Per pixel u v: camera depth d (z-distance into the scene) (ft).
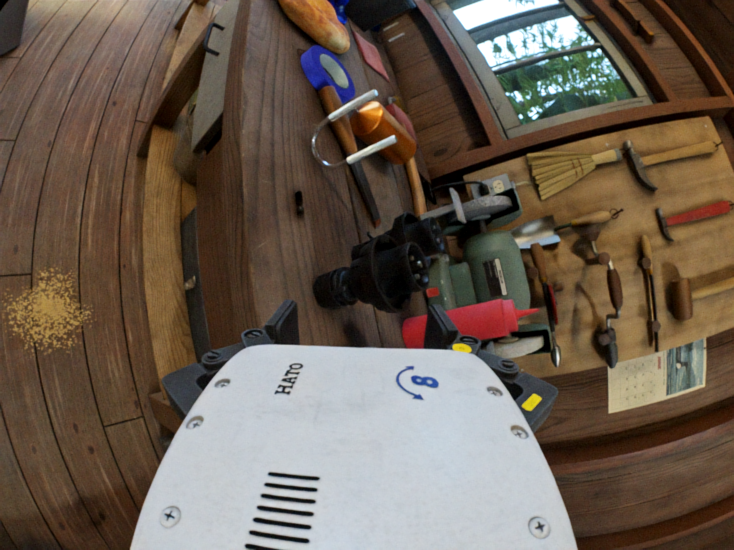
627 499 1.750
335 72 1.333
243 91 0.775
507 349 1.521
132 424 2.030
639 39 1.296
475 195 2.214
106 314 2.070
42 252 1.418
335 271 0.919
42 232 1.412
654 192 1.480
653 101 1.428
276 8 0.987
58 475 1.045
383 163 1.686
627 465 1.828
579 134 1.850
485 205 1.550
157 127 2.194
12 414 0.810
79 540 0.859
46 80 0.990
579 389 2.204
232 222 0.777
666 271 1.487
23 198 1.143
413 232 0.998
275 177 0.867
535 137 2.041
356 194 1.309
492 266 1.579
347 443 0.172
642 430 1.783
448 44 2.322
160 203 2.256
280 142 0.912
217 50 1.078
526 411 0.285
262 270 0.762
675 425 1.546
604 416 2.042
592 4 1.347
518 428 0.202
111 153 2.156
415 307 1.607
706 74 0.825
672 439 1.414
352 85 1.381
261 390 0.227
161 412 1.990
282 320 0.444
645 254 1.536
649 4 0.915
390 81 2.431
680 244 1.387
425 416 0.206
